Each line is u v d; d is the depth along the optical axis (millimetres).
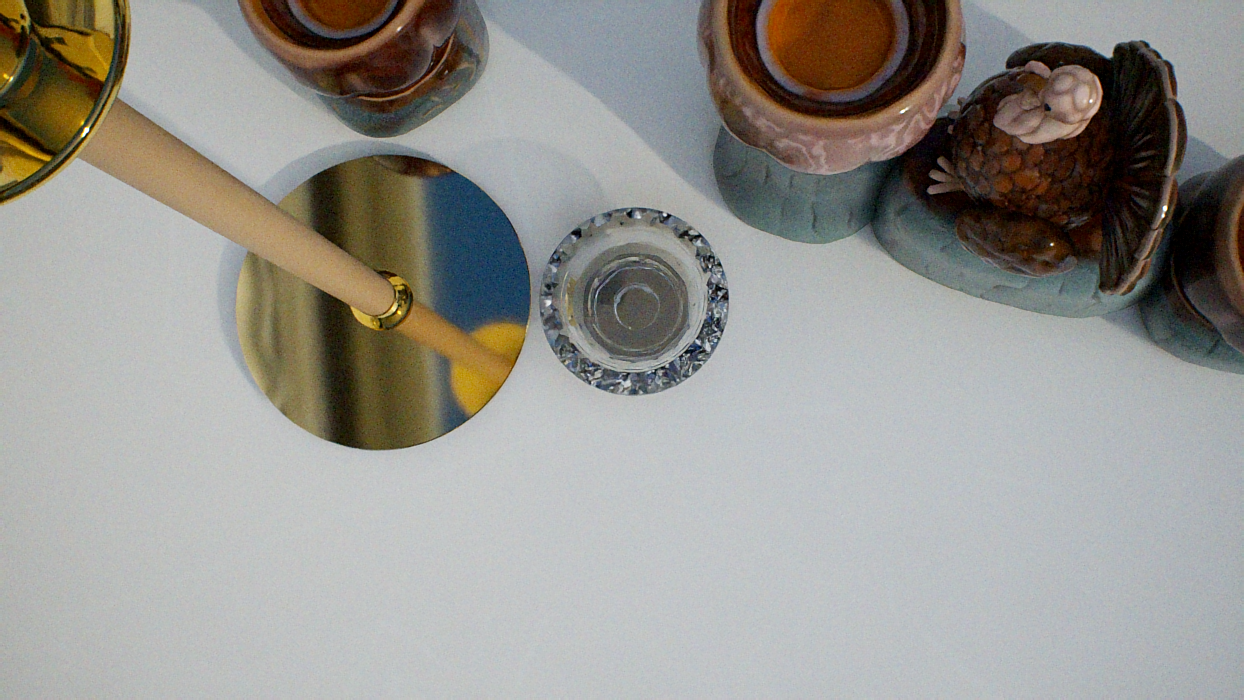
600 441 577
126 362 598
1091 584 553
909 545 561
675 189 591
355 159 596
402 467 582
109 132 309
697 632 562
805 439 571
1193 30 584
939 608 556
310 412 581
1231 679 543
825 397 573
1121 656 548
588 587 568
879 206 544
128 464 591
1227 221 473
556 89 602
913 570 559
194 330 598
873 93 422
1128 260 435
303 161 606
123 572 584
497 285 583
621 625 565
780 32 435
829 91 424
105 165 321
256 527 583
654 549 569
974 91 457
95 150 310
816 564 563
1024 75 418
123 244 607
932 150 494
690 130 594
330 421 580
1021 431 564
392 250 589
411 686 568
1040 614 553
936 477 564
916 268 564
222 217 386
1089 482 559
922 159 494
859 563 561
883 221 547
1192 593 549
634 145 595
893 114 406
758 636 560
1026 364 568
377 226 591
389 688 568
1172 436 559
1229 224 473
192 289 601
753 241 585
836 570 562
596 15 606
